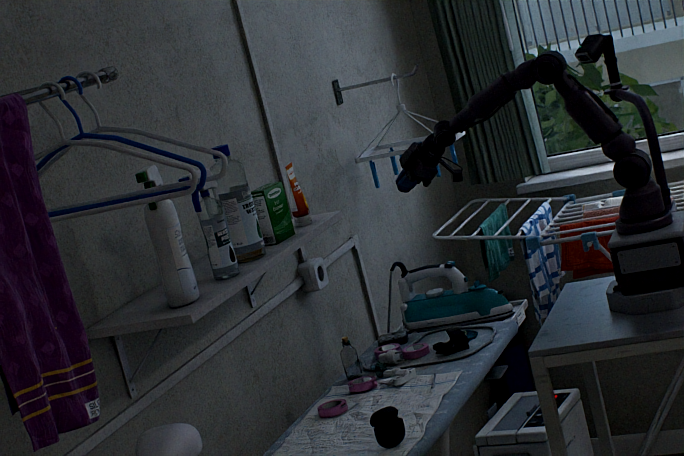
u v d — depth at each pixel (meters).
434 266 3.600
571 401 4.012
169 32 3.114
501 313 3.551
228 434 3.069
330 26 3.992
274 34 3.630
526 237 4.118
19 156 2.041
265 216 2.994
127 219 2.828
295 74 3.712
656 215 3.171
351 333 3.780
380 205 4.128
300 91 3.725
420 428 2.816
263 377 3.265
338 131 3.922
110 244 2.755
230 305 3.172
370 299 3.909
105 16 2.875
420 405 2.962
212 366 3.051
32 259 2.047
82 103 2.744
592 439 4.838
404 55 4.537
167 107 3.051
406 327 3.617
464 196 4.779
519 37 4.700
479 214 4.777
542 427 3.833
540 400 3.114
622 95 3.531
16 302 1.960
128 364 2.733
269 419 3.259
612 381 4.766
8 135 2.033
